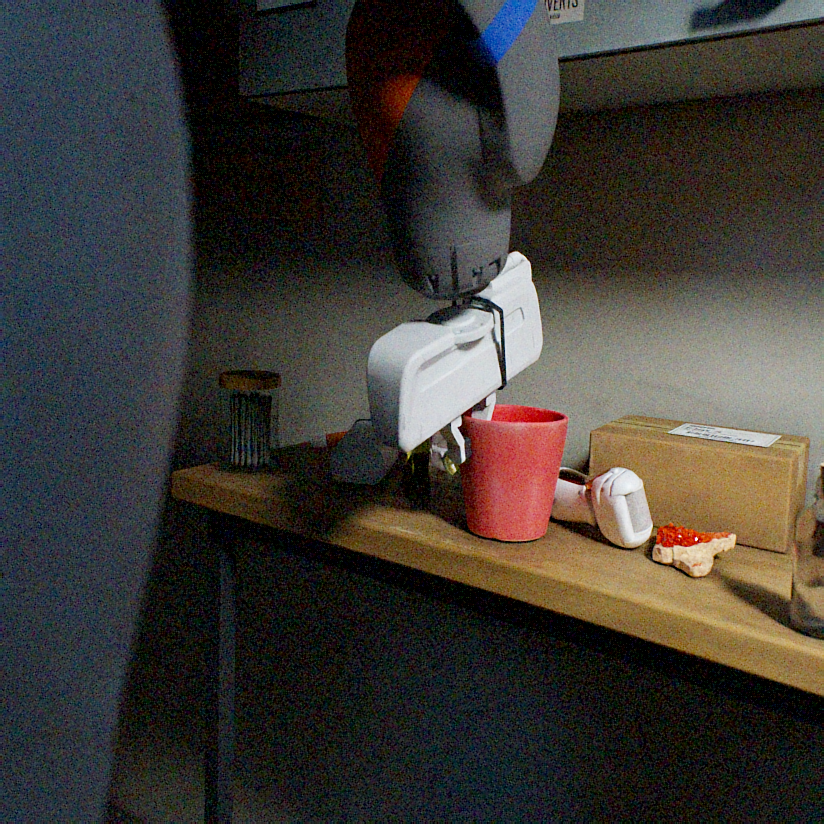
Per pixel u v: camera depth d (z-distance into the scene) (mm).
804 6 664
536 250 1084
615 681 1069
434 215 652
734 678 655
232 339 1431
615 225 1021
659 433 870
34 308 157
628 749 1065
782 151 911
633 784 1067
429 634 1235
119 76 173
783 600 677
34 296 157
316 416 1332
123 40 176
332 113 1103
